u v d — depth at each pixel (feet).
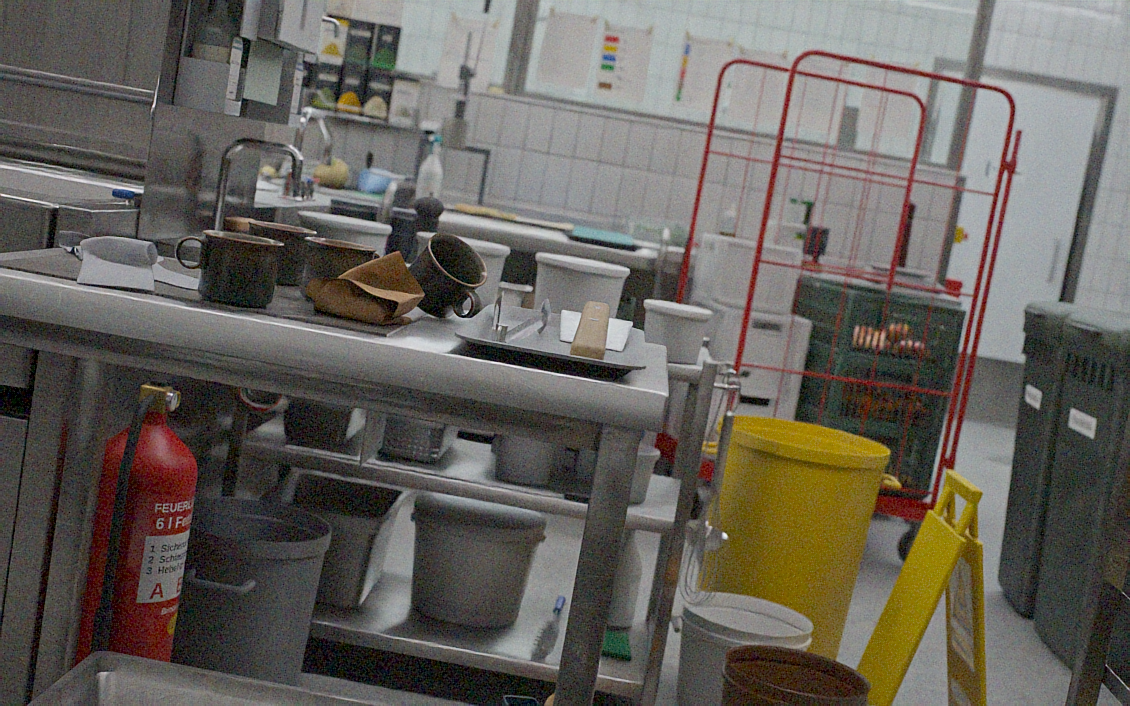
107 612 6.974
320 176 18.744
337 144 20.335
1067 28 29.661
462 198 20.191
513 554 10.181
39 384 6.809
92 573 7.063
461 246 6.040
